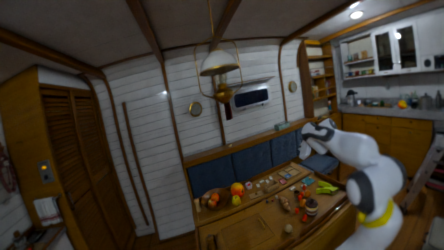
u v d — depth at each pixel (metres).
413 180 1.119
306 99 2.347
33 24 0.384
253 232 0.847
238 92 2.023
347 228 0.805
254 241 0.781
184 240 1.683
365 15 1.236
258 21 1.297
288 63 2.283
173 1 0.763
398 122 1.442
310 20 1.388
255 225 0.898
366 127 1.963
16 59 0.469
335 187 0.945
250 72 2.097
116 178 1.631
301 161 2.226
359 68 2.230
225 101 0.722
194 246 1.578
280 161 2.008
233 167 1.853
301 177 1.262
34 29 0.411
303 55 2.196
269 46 2.014
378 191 0.290
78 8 0.492
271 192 1.184
